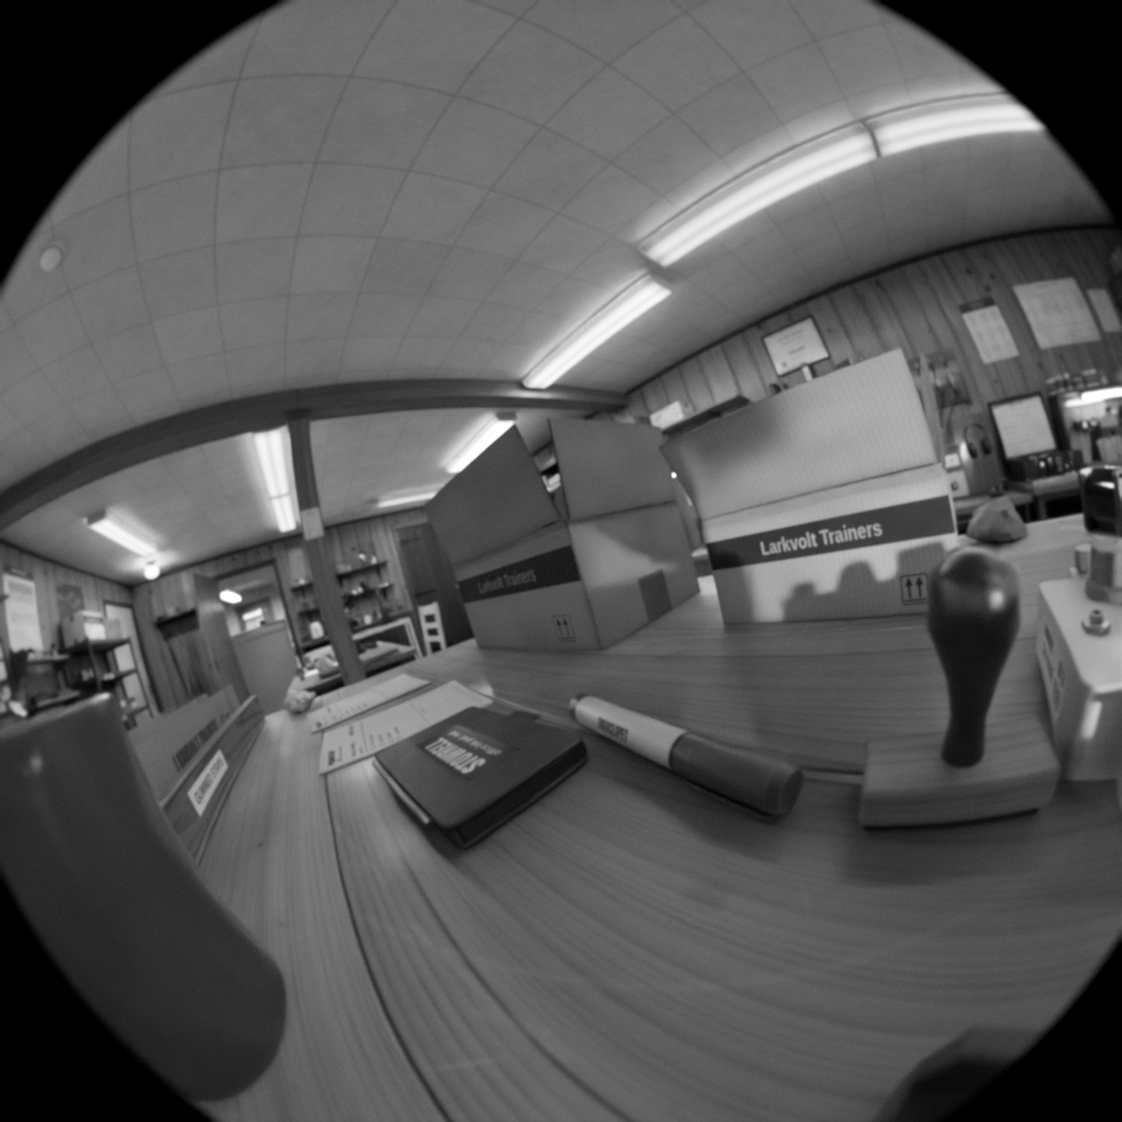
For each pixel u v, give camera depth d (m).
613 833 0.110
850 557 0.208
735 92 0.365
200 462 1.488
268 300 0.815
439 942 0.070
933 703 0.100
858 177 0.615
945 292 1.027
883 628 0.182
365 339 1.368
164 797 0.086
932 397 0.136
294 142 0.276
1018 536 0.184
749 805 0.096
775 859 0.075
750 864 0.078
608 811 0.123
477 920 0.079
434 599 5.132
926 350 1.313
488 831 0.122
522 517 0.373
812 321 1.796
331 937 0.066
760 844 0.083
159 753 0.119
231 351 0.927
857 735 0.110
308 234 0.642
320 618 4.064
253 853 0.106
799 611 0.249
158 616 2.555
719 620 0.327
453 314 1.456
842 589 0.217
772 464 0.224
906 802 0.058
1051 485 0.663
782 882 0.067
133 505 1.289
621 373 2.714
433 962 0.062
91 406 0.477
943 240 0.791
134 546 1.610
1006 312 0.743
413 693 0.369
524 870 0.100
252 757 0.243
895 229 0.877
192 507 1.891
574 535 0.342
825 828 0.078
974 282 0.825
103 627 1.320
